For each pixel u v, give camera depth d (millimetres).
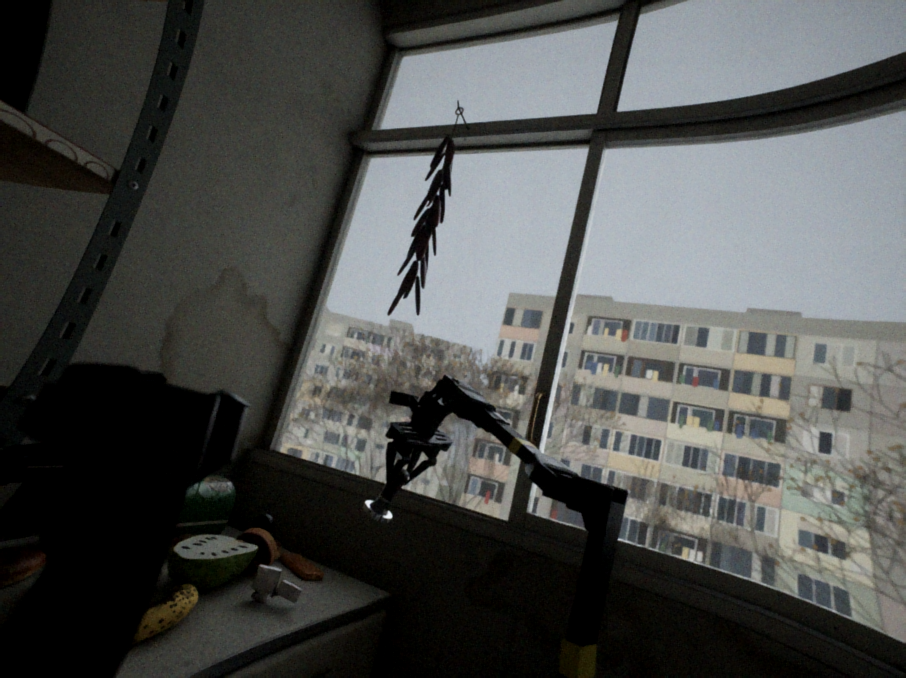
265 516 936
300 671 730
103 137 920
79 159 631
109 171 655
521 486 1009
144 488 261
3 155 684
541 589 927
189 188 1060
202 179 1083
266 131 1218
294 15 1256
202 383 1158
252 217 1217
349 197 1491
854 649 768
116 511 252
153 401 290
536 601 924
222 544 812
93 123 910
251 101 1169
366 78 1530
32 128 603
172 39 708
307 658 740
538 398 1007
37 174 712
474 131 1313
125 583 251
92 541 246
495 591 958
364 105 1539
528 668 899
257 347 1292
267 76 1201
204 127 1073
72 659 240
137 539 256
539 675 889
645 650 839
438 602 994
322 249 1460
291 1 1246
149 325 1024
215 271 1145
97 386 272
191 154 1054
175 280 1060
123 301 973
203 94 1065
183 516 953
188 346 1111
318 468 1205
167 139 1009
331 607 820
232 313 1205
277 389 1378
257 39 1168
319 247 1448
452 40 1518
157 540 262
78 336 643
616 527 596
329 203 1460
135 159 674
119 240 667
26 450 580
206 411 298
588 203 1131
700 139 1082
